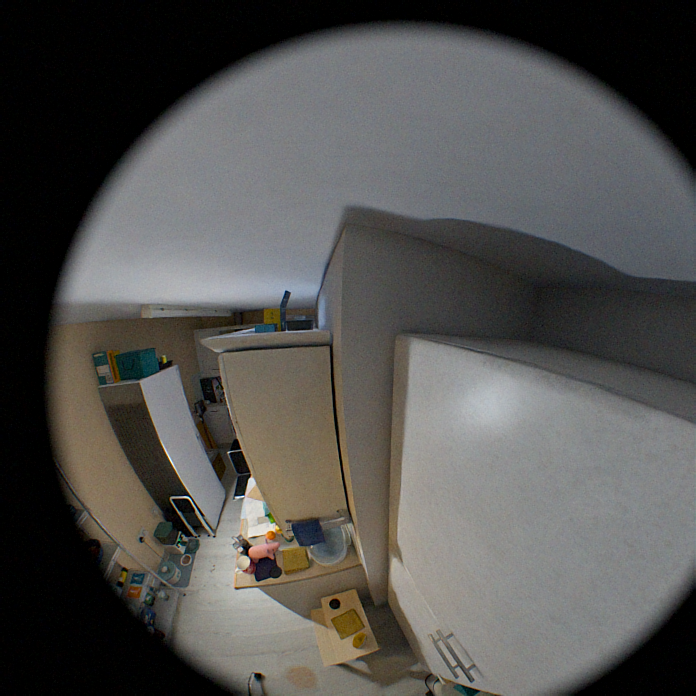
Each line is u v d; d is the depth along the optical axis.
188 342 1.911
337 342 0.405
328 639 0.586
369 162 0.139
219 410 2.339
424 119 0.082
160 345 1.311
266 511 0.983
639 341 0.317
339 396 0.445
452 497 0.249
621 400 0.081
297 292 1.127
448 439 0.253
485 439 0.194
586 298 0.443
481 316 0.498
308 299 1.589
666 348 0.249
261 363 0.409
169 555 0.730
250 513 0.927
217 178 0.104
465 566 0.219
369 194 0.203
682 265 0.112
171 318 1.480
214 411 2.276
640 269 0.201
